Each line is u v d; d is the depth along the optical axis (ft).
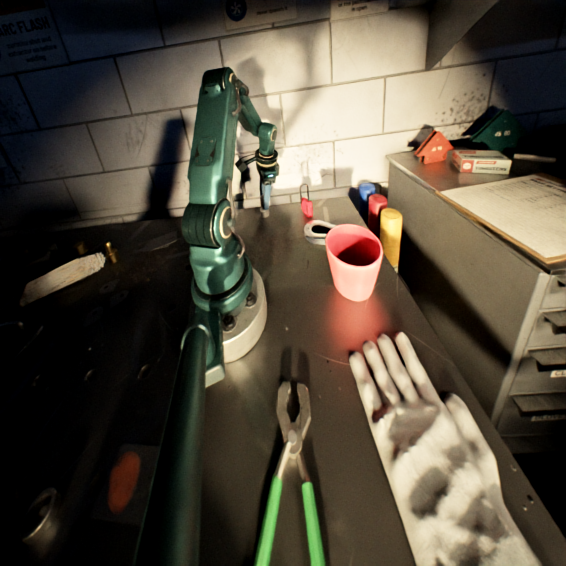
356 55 2.421
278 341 1.181
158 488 0.322
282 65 2.464
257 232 2.034
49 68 2.528
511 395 1.553
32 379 1.186
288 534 0.684
